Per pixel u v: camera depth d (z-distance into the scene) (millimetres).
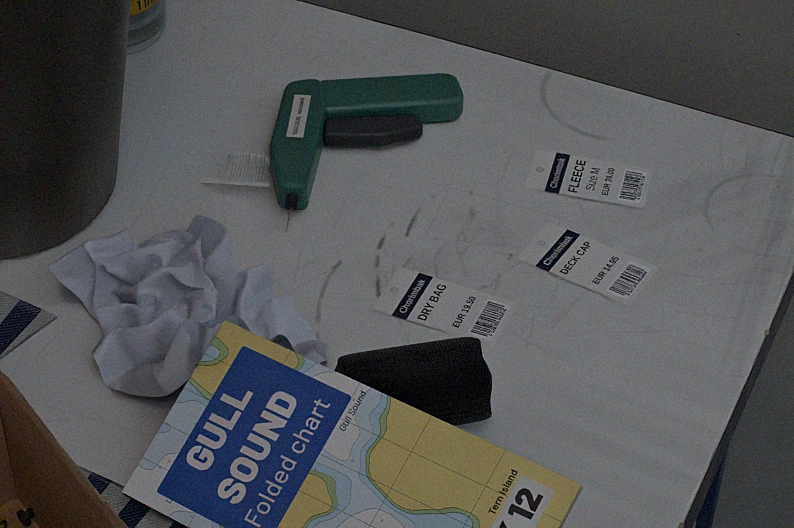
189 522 1026
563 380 1131
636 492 1062
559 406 1114
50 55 1088
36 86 1101
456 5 1573
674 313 1177
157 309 1141
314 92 1311
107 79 1148
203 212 1247
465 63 1382
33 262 1206
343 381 1043
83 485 915
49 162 1154
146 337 1116
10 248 1196
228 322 1075
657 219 1248
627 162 1294
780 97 1486
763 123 1510
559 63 1564
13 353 1142
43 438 943
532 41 1562
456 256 1216
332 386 1043
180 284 1136
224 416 1050
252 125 1321
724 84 1503
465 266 1209
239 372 1060
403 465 1013
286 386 1049
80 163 1176
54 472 950
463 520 992
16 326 1157
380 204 1256
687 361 1144
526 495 991
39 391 1117
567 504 983
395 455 1017
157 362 1092
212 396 1057
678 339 1159
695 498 1060
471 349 1074
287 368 1054
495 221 1244
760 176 1285
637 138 1315
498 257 1216
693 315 1176
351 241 1226
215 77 1364
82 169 1182
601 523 1044
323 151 1299
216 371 1063
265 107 1337
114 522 897
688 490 1064
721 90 1508
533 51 1568
